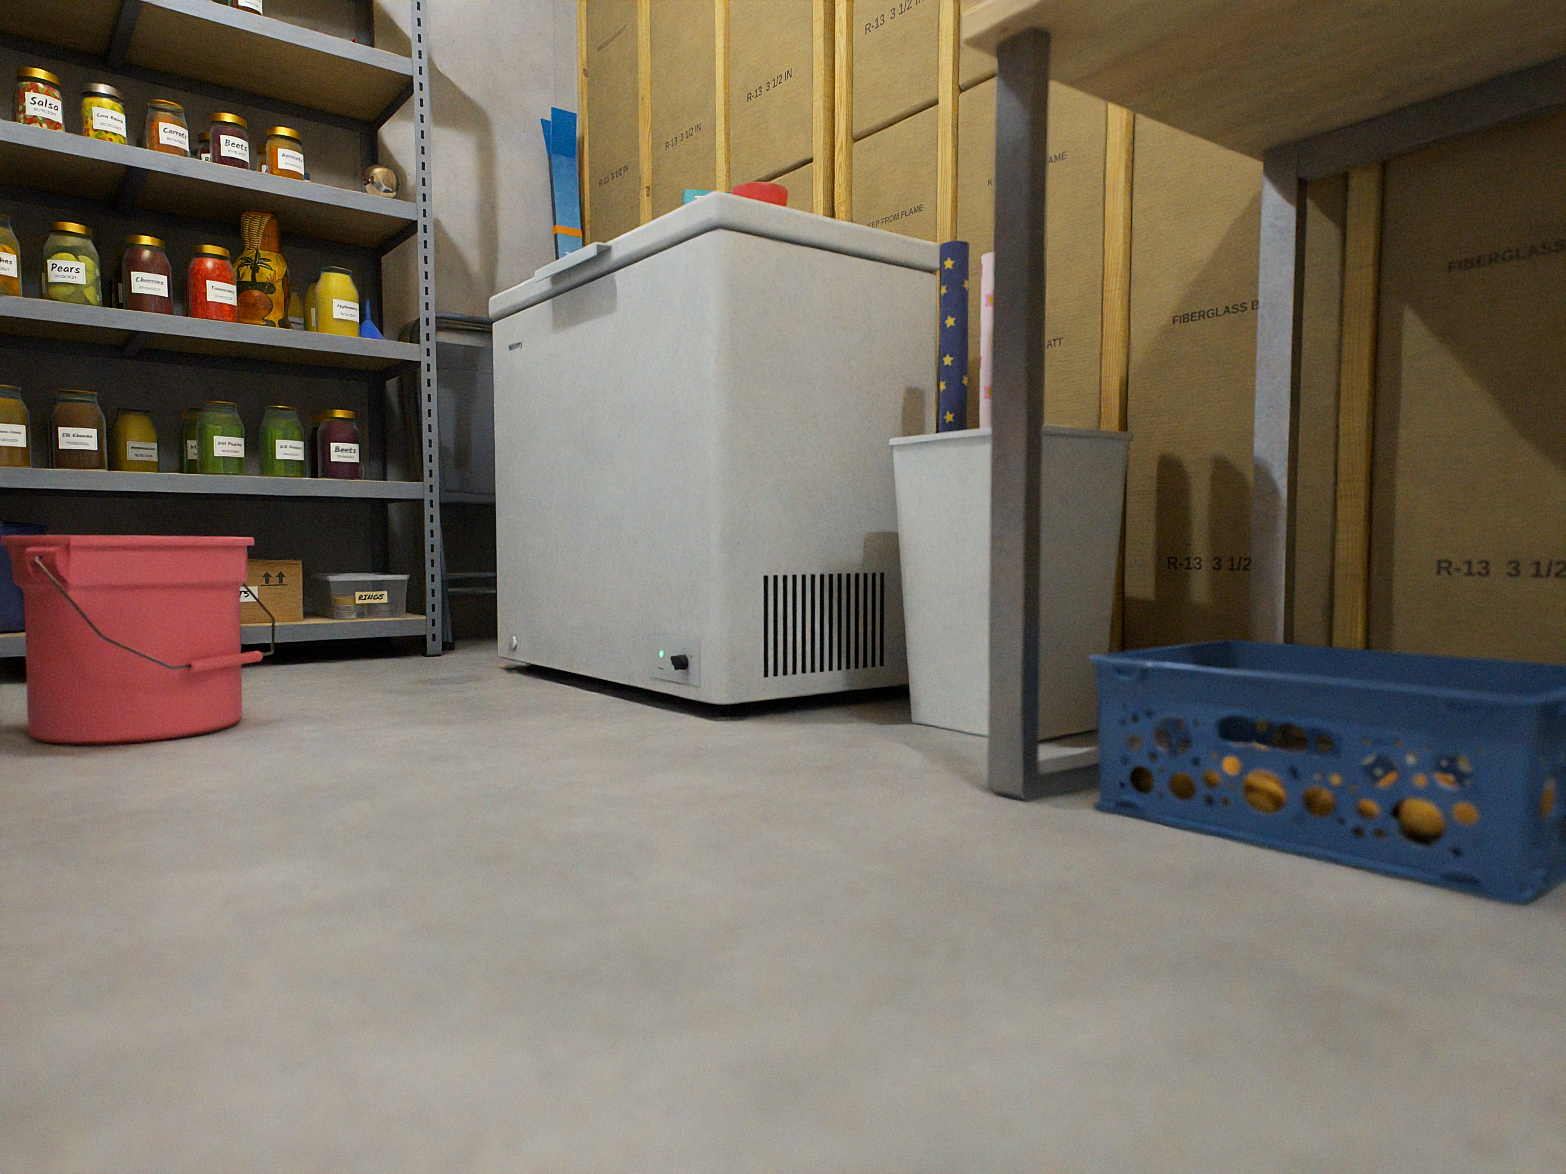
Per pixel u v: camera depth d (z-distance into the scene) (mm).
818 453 1816
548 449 2194
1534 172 1364
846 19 2377
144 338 2476
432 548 2716
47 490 2612
